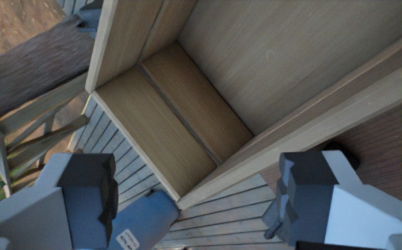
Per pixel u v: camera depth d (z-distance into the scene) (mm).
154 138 540
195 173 542
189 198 495
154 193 3592
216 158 563
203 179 543
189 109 571
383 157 485
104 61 471
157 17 476
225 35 518
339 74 422
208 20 526
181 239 3914
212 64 572
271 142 332
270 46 472
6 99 2500
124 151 3692
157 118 551
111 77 540
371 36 373
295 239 97
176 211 3487
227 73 559
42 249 88
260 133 551
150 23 468
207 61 577
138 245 3258
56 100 2665
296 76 468
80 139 4564
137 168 3693
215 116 581
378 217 81
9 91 2497
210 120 576
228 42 521
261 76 512
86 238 96
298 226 95
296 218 94
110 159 101
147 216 3351
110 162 101
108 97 538
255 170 350
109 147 3949
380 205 82
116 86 547
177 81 579
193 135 574
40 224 86
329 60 422
